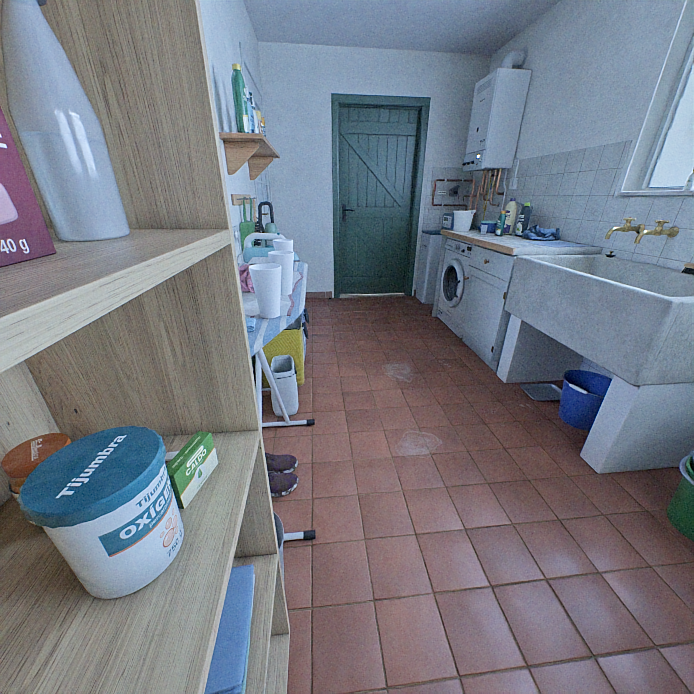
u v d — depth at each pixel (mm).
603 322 1367
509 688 831
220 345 485
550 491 1391
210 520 404
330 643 912
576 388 1675
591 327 1428
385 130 3382
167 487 343
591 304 1423
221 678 499
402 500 1344
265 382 2074
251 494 628
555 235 2261
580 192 2151
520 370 2163
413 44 2933
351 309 3617
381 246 3919
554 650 902
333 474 1466
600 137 1996
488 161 2820
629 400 1316
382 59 3057
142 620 308
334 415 1862
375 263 4002
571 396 1738
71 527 271
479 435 1715
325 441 1664
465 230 2867
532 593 1031
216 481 459
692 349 1196
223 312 463
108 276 170
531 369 2170
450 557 1132
